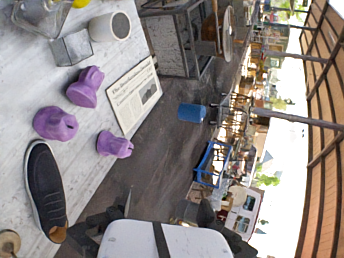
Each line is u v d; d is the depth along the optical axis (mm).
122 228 135
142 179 2481
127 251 110
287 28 12318
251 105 6413
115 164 1945
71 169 567
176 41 1477
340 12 7422
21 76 375
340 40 7195
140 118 858
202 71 1723
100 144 639
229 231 170
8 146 374
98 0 511
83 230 140
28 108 409
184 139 3520
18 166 404
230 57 1668
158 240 124
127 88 726
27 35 359
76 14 462
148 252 112
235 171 5200
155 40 1553
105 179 1843
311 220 6197
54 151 501
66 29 450
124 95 720
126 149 623
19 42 347
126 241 120
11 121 374
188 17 1264
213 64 4259
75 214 602
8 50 329
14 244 375
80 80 491
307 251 5388
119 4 591
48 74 440
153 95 898
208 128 4841
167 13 1303
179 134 3272
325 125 6016
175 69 1708
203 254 117
